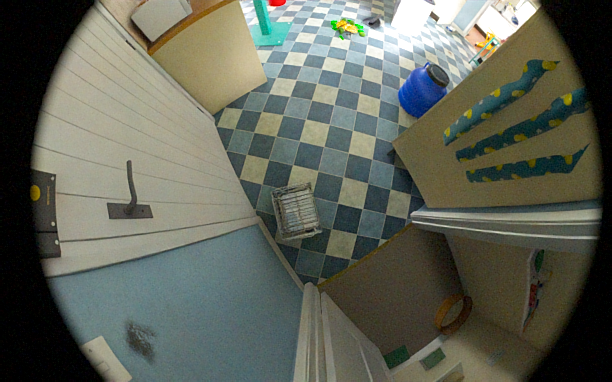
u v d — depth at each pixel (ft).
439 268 3.974
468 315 3.255
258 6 3.431
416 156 3.207
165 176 1.497
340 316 3.364
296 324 2.300
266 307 1.966
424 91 3.372
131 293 0.504
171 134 1.921
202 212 1.958
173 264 1.048
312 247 4.029
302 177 4.219
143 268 0.721
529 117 0.724
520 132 0.889
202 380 0.469
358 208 4.154
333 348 1.866
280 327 1.875
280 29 4.833
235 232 2.547
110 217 0.595
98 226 0.465
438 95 3.337
